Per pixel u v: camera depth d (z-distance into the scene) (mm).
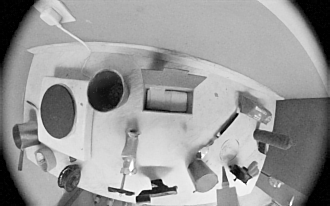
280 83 254
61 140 238
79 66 293
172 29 190
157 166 331
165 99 303
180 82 240
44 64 268
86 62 296
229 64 277
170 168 336
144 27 193
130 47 266
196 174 271
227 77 343
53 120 223
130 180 321
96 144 307
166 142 332
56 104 225
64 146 239
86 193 862
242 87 361
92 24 174
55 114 225
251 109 304
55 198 399
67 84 238
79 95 244
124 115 316
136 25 188
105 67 306
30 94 260
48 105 219
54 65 277
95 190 306
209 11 122
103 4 121
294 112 303
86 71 298
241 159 370
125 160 238
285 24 76
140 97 321
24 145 180
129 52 296
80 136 246
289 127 321
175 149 336
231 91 355
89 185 303
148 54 298
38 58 260
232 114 357
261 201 1570
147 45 271
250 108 308
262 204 1593
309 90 185
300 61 119
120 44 262
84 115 249
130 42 262
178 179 340
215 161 354
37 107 269
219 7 108
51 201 351
